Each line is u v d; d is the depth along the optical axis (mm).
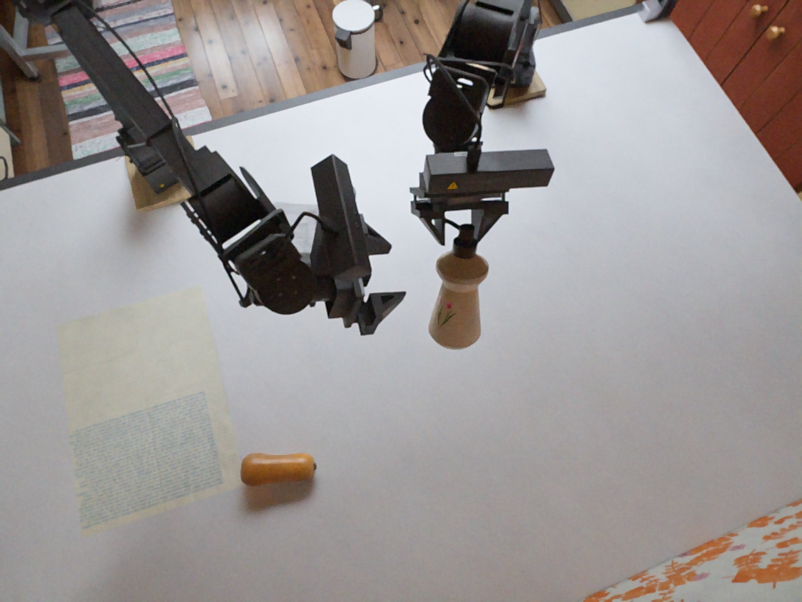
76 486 955
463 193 602
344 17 2134
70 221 1138
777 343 1081
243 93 2337
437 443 997
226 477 967
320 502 956
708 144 1247
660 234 1161
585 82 1302
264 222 522
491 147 1229
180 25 2465
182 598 898
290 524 942
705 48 1858
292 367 1040
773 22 1590
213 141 1217
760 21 1629
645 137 1250
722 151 1241
